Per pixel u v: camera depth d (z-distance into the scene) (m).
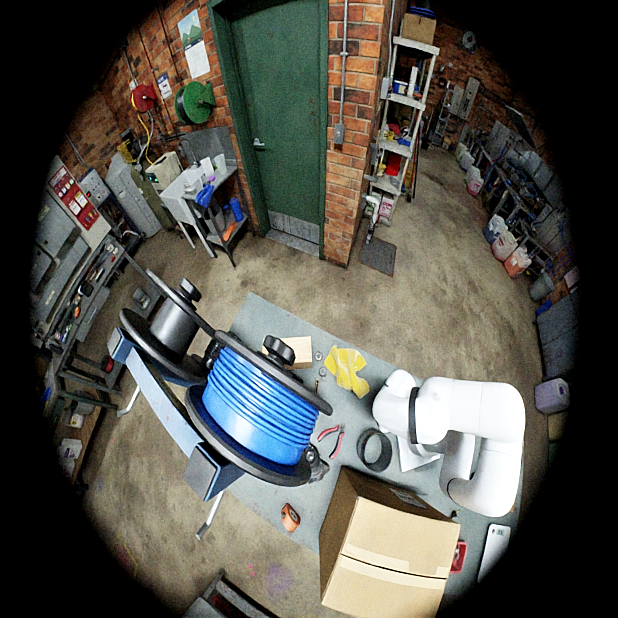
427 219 2.356
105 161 1.690
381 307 1.753
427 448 0.442
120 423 1.279
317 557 0.876
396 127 1.615
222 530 0.960
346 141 1.025
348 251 1.776
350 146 1.038
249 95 1.127
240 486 0.518
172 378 0.334
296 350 0.650
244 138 1.371
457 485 0.224
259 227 2.176
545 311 1.232
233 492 0.507
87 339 1.764
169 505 1.000
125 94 1.179
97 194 1.527
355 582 0.213
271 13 0.628
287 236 2.260
